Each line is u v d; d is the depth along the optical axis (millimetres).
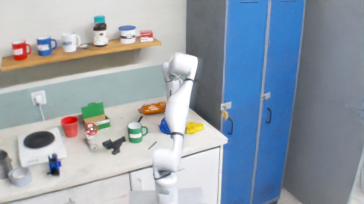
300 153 2716
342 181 2355
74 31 1884
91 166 1658
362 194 2889
